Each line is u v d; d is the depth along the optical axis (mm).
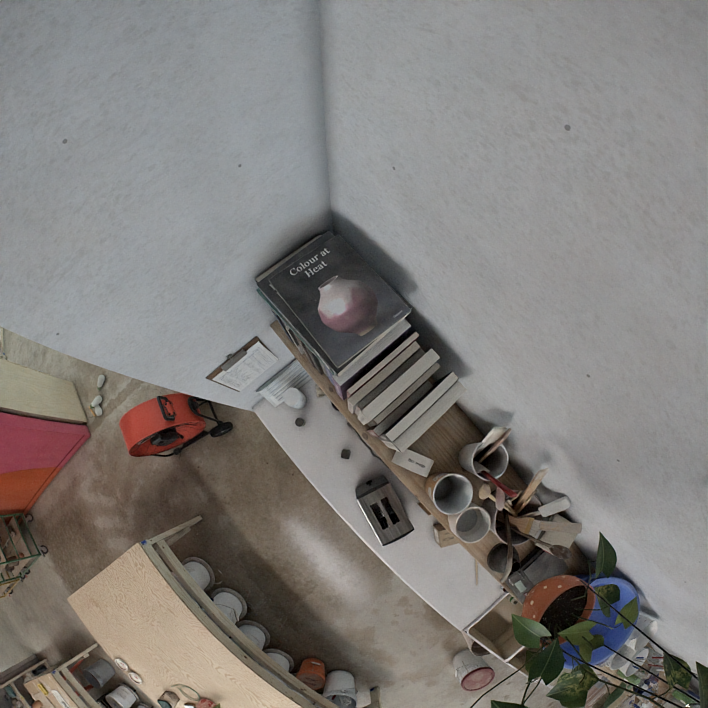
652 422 287
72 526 1910
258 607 1880
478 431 884
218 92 288
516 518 723
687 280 166
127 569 1171
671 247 167
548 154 222
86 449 2179
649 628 412
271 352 1149
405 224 512
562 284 318
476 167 307
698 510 231
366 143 426
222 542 2043
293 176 529
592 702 762
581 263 275
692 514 246
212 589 1900
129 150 266
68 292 337
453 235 432
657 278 198
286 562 2024
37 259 254
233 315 773
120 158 265
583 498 567
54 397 1936
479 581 1273
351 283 594
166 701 746
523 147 238
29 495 1779
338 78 347
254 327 910
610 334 293
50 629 1306
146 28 142
